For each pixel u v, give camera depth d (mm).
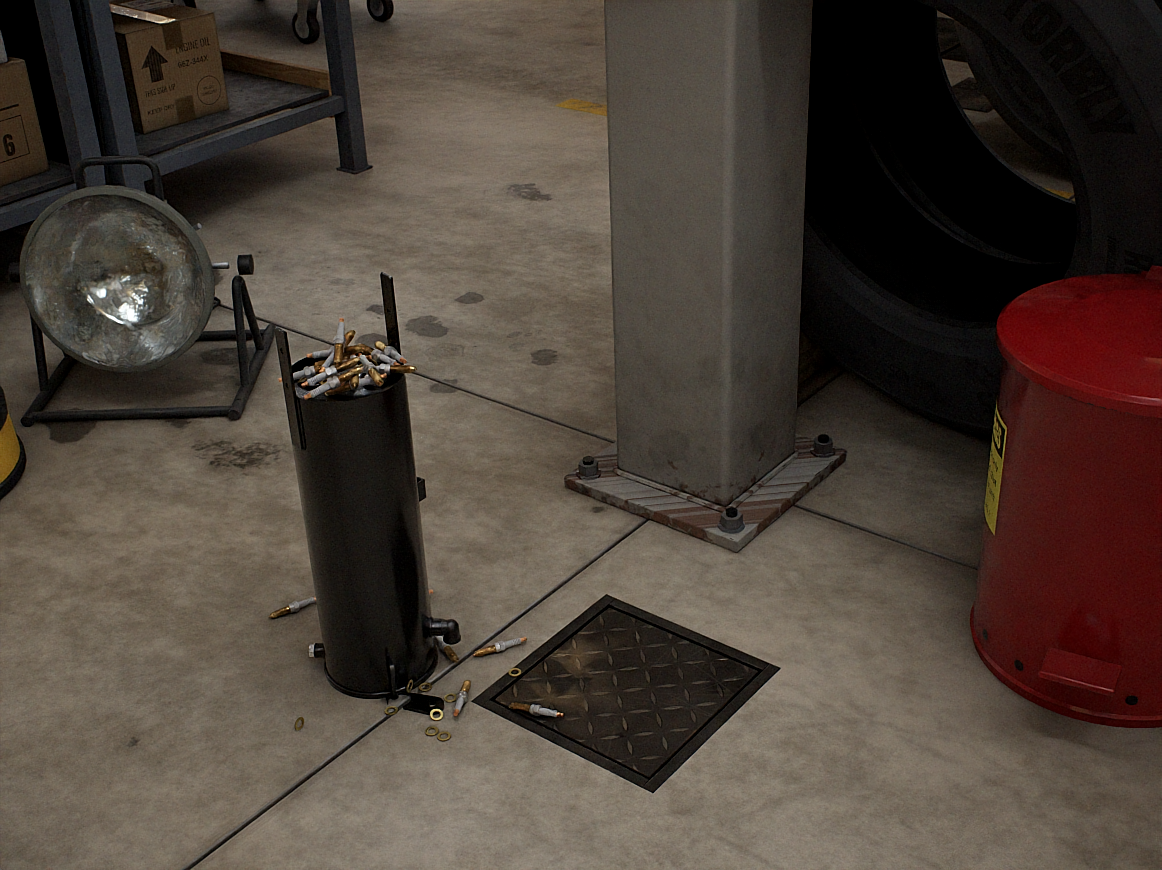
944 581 2157
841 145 2684
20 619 2162
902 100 2911
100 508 2427
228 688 2002
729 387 2205
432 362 2858
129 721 1950
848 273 2517
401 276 3240
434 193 3702
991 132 3955
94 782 1849
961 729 1874
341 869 1704
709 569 2207
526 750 1870
